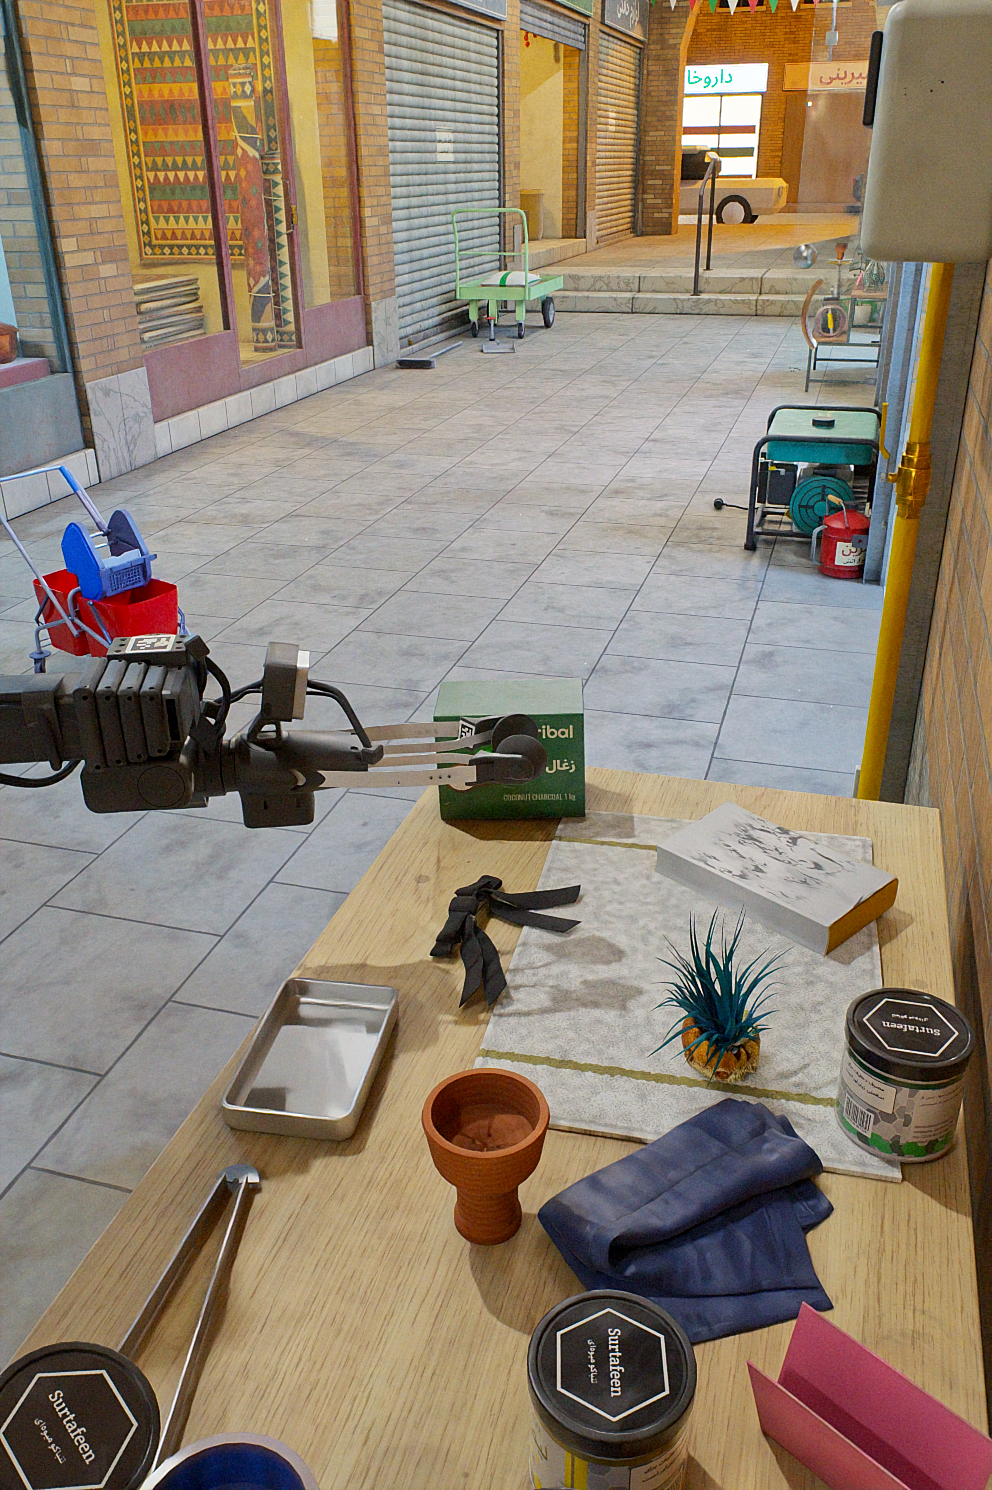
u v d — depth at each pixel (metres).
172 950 2.229
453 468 5.701
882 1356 0.630
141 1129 1.816
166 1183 0.744
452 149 9.629
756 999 0.809
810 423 4.414
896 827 1.126
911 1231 0.703
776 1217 0.701
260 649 3.607
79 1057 1.964
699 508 4.991
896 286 4.894
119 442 5.619
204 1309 0.647
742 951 0.946
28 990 2.126
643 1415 0.521
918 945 0.958
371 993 0.888
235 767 0.874
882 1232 0.703
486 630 3.727
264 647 3.621
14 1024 2.042
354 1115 0.772
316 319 7.589
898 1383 0.543
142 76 8.022
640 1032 0.860
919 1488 0.538
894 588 1.655
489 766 0.881
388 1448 0.589
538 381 7.914
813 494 4.326
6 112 4.899
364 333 8.338
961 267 1.688
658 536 4.629
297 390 7.359
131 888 2.422
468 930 0.958
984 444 1.441
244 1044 0.861
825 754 2.923
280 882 2.435
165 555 4.490
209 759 0.874
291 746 0.880
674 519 4.844
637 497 5.167
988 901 0.994
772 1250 0.682
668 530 4.702
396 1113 0.796
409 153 8.815
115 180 5.382
